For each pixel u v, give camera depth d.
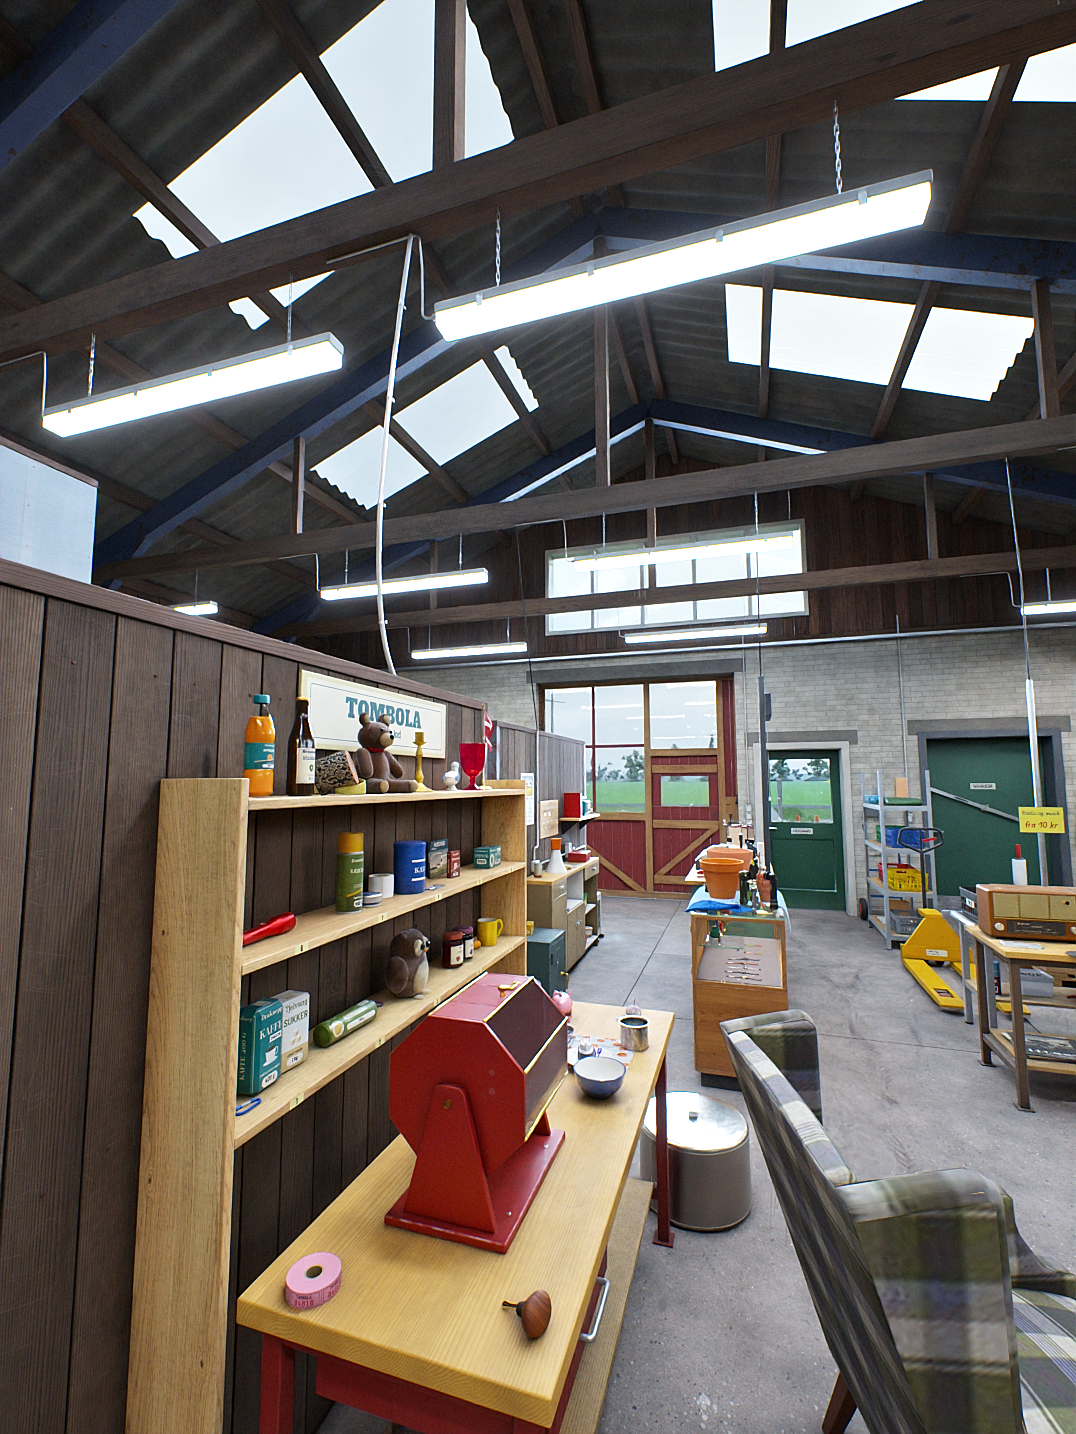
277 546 5.645
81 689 1.074
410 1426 1.016
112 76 3.394
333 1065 1.392
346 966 1.753
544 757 5.588
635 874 8.813
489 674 9.421
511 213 2.249
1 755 0.956
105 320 2.764
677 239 1.954
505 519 4.946
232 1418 1.330
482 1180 1.195
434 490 7.773
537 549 9.380
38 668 1.010
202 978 1.136
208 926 1.142
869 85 1.839
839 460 4.198
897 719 7.643
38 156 3.587
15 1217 0.953
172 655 1.253
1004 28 1.705
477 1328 0.995
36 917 0.995
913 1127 2.971
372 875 1.816
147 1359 1.100
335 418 5.657
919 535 7.767
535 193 2.173
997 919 3.422
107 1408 1.077
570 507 4.781
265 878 1.466
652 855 8.720
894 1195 0.961
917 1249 0.941
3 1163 0.946
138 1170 1.144
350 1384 1.055
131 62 3.371
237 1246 1.355
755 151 4.186
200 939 1.145
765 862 4.454
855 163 4.048
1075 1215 2.367
